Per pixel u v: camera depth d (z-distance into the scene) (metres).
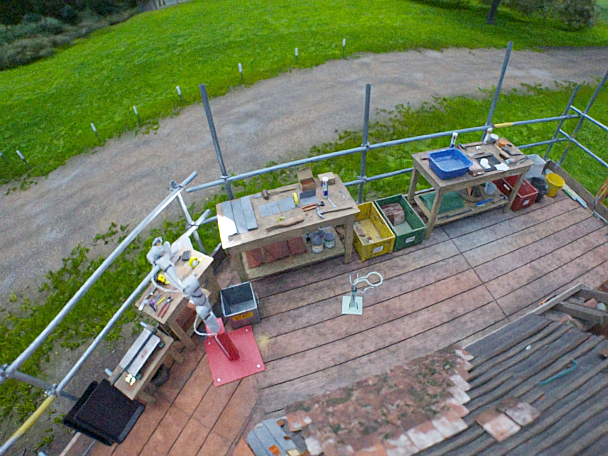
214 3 37.478
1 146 11.615
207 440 2.367
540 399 1.623
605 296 2.475
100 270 2.130
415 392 2.040
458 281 3.367
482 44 17.937
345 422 1.910
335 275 3.483
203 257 2.795
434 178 3.196
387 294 3.303
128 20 37.779
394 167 8.720
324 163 8.839
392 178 8.461
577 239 3.711
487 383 1.997
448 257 3.591
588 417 1.344
